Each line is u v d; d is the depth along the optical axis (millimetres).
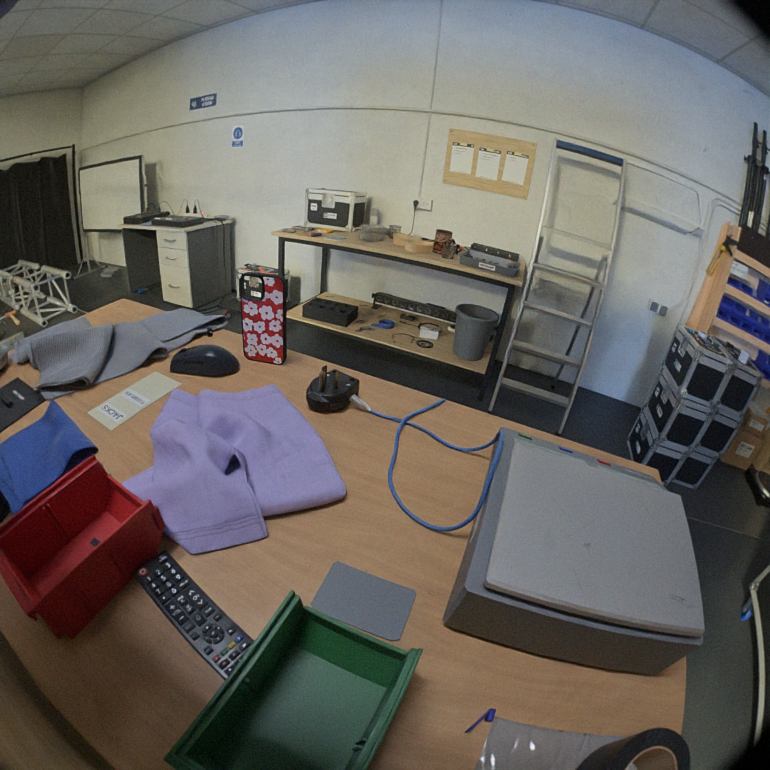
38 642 202
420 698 236
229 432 476
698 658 790
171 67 2640
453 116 2088
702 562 1201
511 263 1962
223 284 3339
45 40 1363
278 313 610
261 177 2901
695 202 1604
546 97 1764
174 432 402
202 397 519
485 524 310
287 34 2150
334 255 2978
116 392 543
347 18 1937
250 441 464
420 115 2171
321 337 2826
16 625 204
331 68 2207
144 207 3225
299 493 397
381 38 1954
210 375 606
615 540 273
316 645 264
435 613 307
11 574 197
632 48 1283
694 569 233
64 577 211
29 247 3416
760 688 433
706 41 810
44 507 270
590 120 1712
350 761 176
